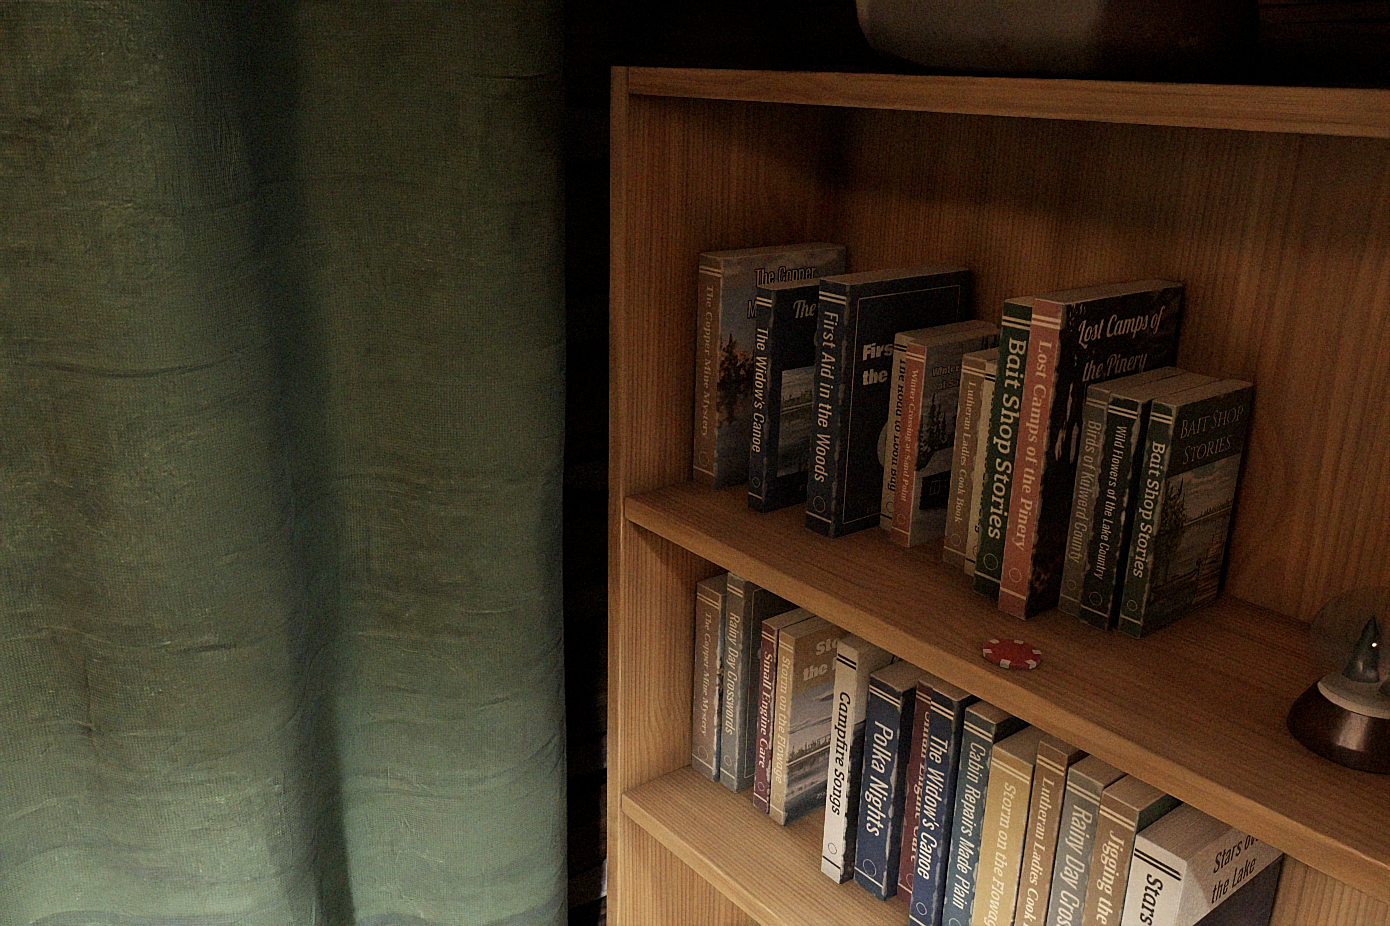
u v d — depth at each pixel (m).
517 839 1.103
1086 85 0.661
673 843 1.138
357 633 1.026
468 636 1.013
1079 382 0.832
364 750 1.059
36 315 0.762
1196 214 0.894
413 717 1.044
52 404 0.779
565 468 1.256
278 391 0.864
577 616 1.316
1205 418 0.821
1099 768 0.851
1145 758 0.708
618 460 1.090
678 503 1.084
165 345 0.763
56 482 0.798
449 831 1.072
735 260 1.058
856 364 0.969
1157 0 0.710
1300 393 0.857
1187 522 0.845
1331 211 0.819
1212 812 0.680
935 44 0.797
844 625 0.895
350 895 1.090
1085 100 0.664
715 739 1.203
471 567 0.994
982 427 0.909
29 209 0.741
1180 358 0.924
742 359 1.095
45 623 0.836
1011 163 1.013
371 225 0.914
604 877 1.453
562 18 0.926
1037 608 0.875
